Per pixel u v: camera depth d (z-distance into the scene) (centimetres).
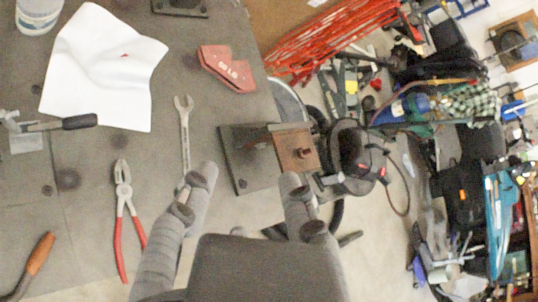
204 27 70.9
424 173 324.8
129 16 58.8
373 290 218.8
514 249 415.3
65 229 41.9
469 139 262.2
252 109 73.2
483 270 239.9
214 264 6.5
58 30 48.1
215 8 74.8
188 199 18.0
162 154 56.5
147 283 10.9
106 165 49.3
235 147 64.7
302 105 110.5
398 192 276.1
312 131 202.0
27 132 40.4
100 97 47.5
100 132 50.0
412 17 358.1
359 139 155.6
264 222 66.6
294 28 161.1
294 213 18.8
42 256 36.3
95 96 46.8
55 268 38.9
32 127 38.4
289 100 111.4
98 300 109.4
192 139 61.4
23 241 36.7
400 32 330.6
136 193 51.4
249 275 6.4
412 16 330.8
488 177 228.9
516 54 413.8
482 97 248.8
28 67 43.2
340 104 226.1
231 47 74.5
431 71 278.4
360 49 297.6
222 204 61.6
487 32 461.3
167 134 58.2
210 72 68.5
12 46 41.4
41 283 36.6
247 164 66.5
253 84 73.2
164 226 14.5
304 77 233.1
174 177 56.8
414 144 325.9
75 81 44.3
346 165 154.7
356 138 155.6
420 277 250.8
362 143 155.3
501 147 242.2
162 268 12.0
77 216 43.8
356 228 223.9
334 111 231.3
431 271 254.4
